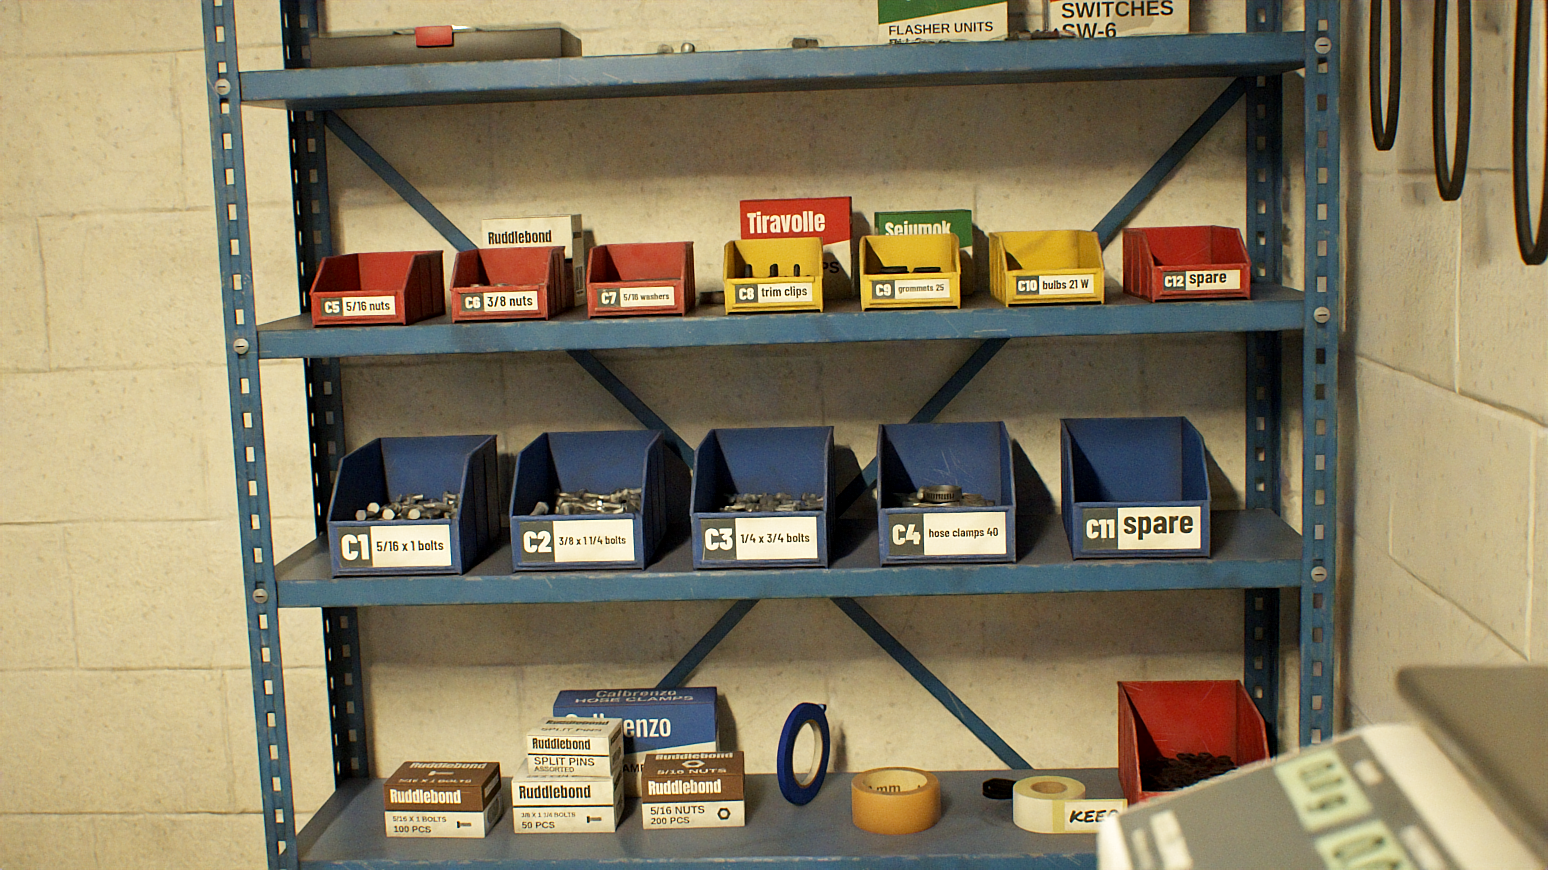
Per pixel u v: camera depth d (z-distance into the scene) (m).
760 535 1.957
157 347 2.284
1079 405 2.230
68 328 2.286
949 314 1.905
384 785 2.098
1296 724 2.274
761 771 2.321
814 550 1.955
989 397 2.234
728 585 1.962
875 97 2.188
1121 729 2.177
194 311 2.274
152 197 2.256
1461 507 1.619
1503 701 0.682
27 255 2.274
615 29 2.193
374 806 2.213
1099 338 2.216
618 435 2.194
